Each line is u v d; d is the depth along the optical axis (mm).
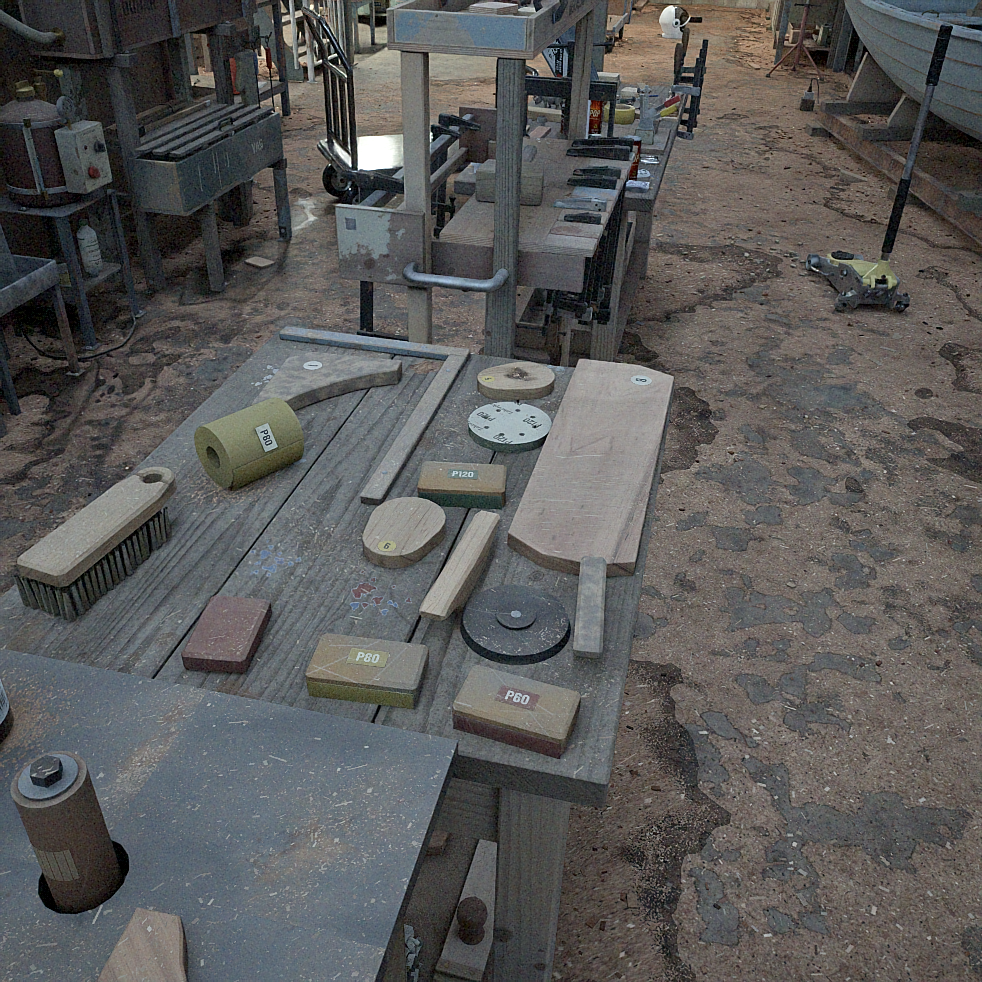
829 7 9446
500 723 901
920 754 2019
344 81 4438
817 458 3020
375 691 940
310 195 5194
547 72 8374
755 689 2166
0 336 3356
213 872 745
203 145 3733
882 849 1821
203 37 7785
